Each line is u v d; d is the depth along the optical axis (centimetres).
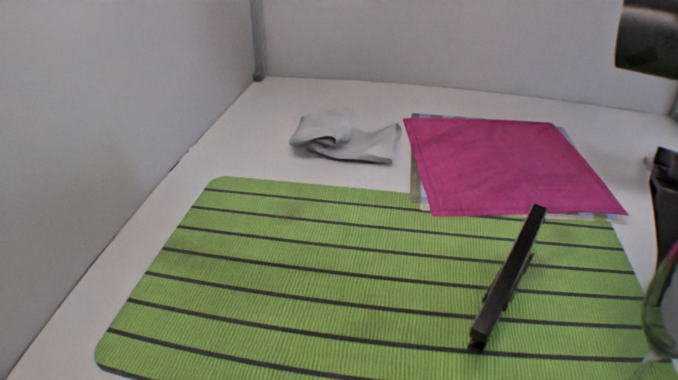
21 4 30.0
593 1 70.9
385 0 78.8
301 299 40.5
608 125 74.2
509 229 48.8
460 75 84.8
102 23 41.1
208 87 69.0
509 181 57.2
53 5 33.7
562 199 53.6
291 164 61.3
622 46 26.8
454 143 65.9
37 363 33.0
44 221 36.4
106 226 46.4
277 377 33.4
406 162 61.7
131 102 48.7
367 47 84.8
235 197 54.1
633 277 41.6
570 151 64.6
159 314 38.4
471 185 56.3
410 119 72.9
